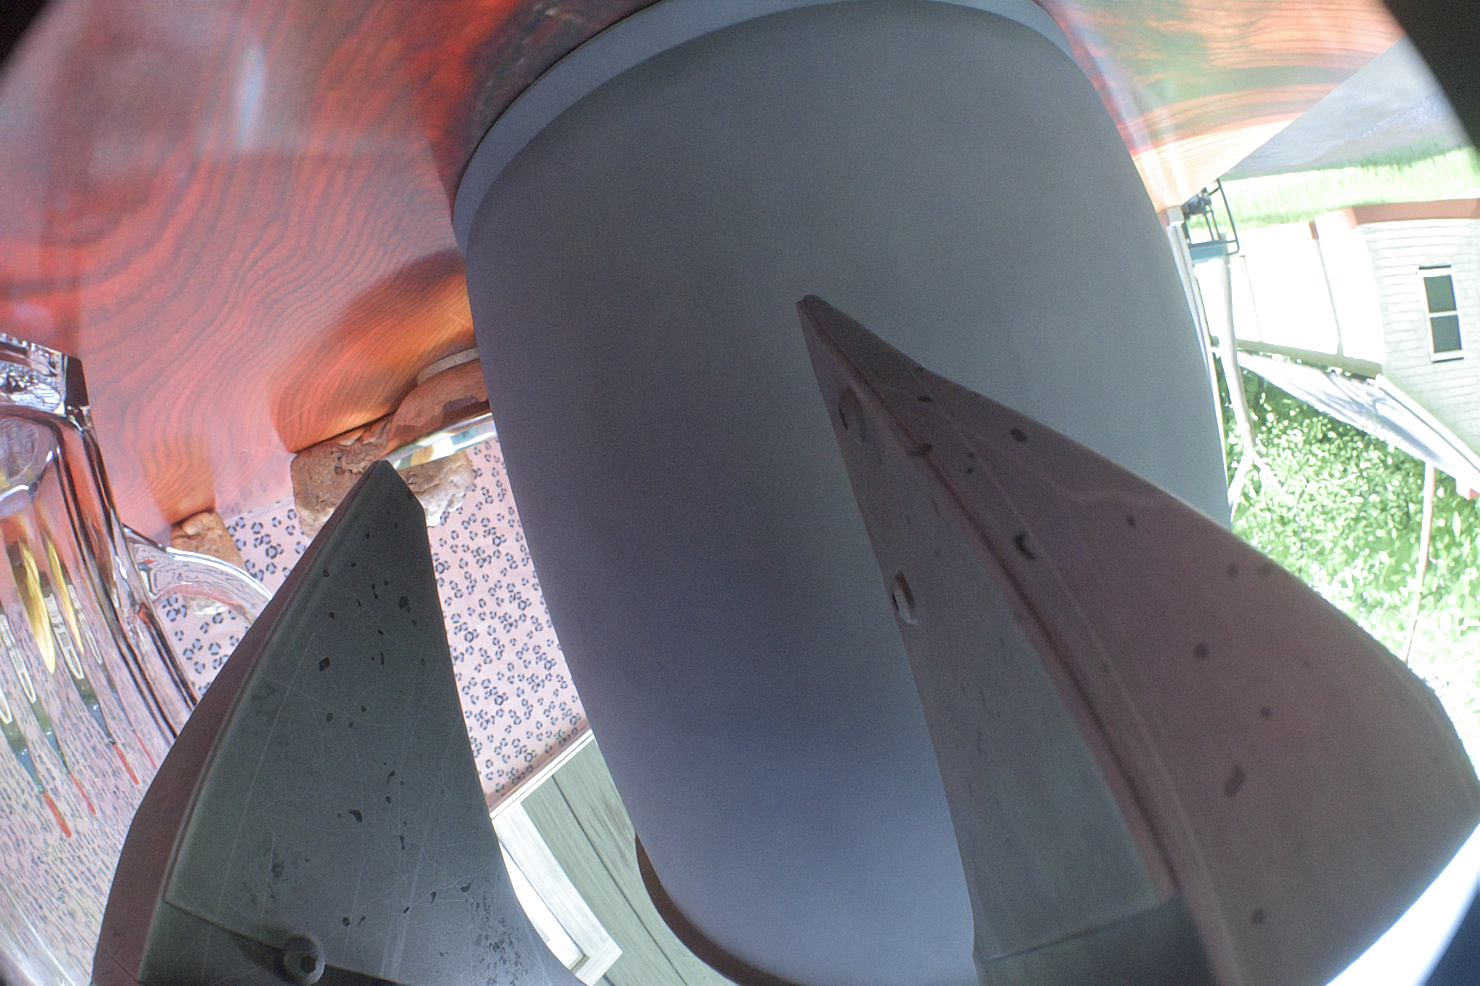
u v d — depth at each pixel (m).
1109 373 0.084
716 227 0.087
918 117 0.077
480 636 0.875
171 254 0.082
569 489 0.121
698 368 0.095
